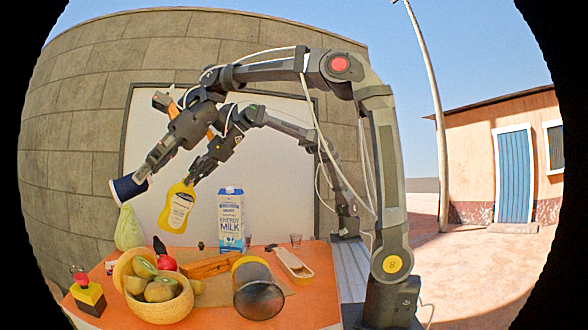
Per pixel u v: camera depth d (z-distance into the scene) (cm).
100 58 69.7
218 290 43.9
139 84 70.6
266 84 105.0
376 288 25.0
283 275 56.8
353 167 120.8
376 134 27.3
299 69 31.1
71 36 55.5
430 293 148.6
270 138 93.3
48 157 53.8
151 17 81.6
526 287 55.7
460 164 402.2
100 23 66.7
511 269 113.5
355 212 81.1
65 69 57.7
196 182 61.0
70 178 61.7
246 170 88.2
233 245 68.9
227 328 29.5
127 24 75.6
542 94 147.8
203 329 27.8
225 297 40.9
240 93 89.6
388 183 26.2
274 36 109.0
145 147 72.4
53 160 56.0
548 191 146.8
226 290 44.5
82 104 66.0
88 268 59.7
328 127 116.5
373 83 26.9
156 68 83.8
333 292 45.3
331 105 118.6
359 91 27.1
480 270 152.8
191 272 45.8
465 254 213.7
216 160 60.4
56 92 55.6
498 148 291.1
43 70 43.7
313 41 118.7
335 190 82.3
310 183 98.9
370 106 27.7
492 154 315.2
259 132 91.6
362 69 27.0
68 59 57.9
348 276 46.4
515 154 246.8
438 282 165.0
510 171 259.3
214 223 81.2
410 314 21.8
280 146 94.8
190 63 90.7
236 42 100.4
